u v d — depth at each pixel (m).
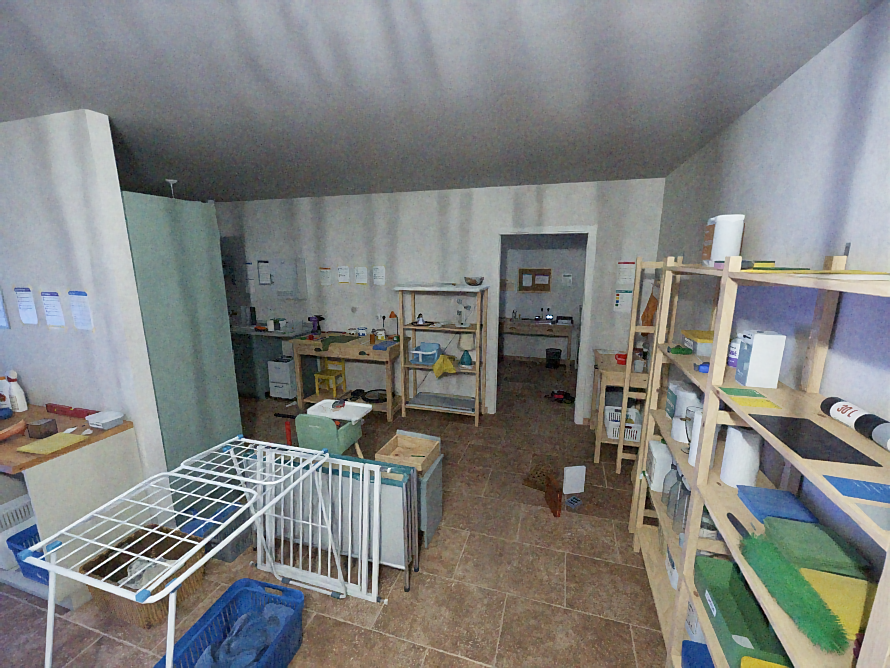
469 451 3.636
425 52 1.371
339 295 4.807
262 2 1.100
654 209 3.620
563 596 2.081
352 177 3.510
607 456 3.541
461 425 4.199
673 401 1.980
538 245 6.360
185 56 1.395
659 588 1.923
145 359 2.226
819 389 1.263
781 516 1.178
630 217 3.691
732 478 1.446
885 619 0.594
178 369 2.424
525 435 3.961
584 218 3.812
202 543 1.159
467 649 1.801
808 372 1.251
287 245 4.886
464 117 2.009
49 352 2.343
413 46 1.331
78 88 1.656
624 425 3.166
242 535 2.357
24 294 2.301
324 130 2.210
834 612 0.859
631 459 3.220
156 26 1.214
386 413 4.525
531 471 3.200
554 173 3.358
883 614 0.598
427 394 4.561
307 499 2.204
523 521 2.672
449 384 4.604
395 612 1.989
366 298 4.704
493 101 1.803
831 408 1.034
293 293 4.784
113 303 2.092
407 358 4.624
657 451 2.054
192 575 2.082
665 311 2.078
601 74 1.538
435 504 2.543
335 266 4.742
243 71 1.508
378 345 4.124
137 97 1.751
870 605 0.876
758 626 1.215
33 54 1.379
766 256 1.653
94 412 2.217
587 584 2.157
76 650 1.800
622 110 1.917
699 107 1.880
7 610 2.004
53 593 1.214
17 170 2.107
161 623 1.932
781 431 0.964
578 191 3.780
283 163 2.983
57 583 1.923
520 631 1.887
